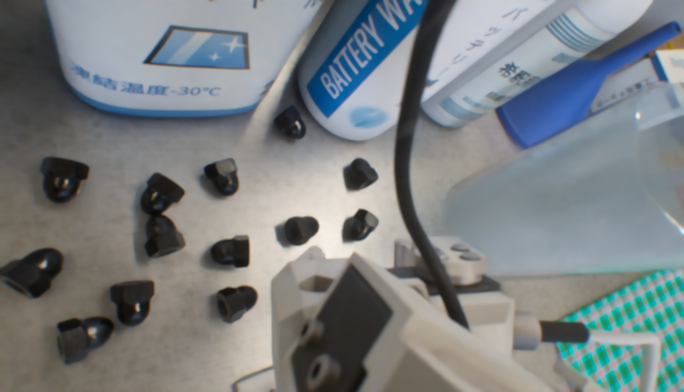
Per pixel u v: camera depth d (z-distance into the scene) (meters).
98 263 0.210
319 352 0.080
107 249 0.214
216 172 0.235
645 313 0.423
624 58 0.352
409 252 0.169
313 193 0.281
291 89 0.295
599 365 0.368
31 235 0.201
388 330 0.064
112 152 0.227
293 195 0.273
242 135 0.267
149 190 0.218
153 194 0.217
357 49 0.230
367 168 0.288
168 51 0.183
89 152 0.222
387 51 0.219
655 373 0.121
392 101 0.251
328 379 0.068
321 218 0.278
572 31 0.250
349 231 0.278
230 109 0.253
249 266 0.246
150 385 0.207
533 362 0.336
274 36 0.193
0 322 0.188
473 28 0.193
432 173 0.340
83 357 0.190
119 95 0.210
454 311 0.101
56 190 0.198
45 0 0.169
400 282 0.094
